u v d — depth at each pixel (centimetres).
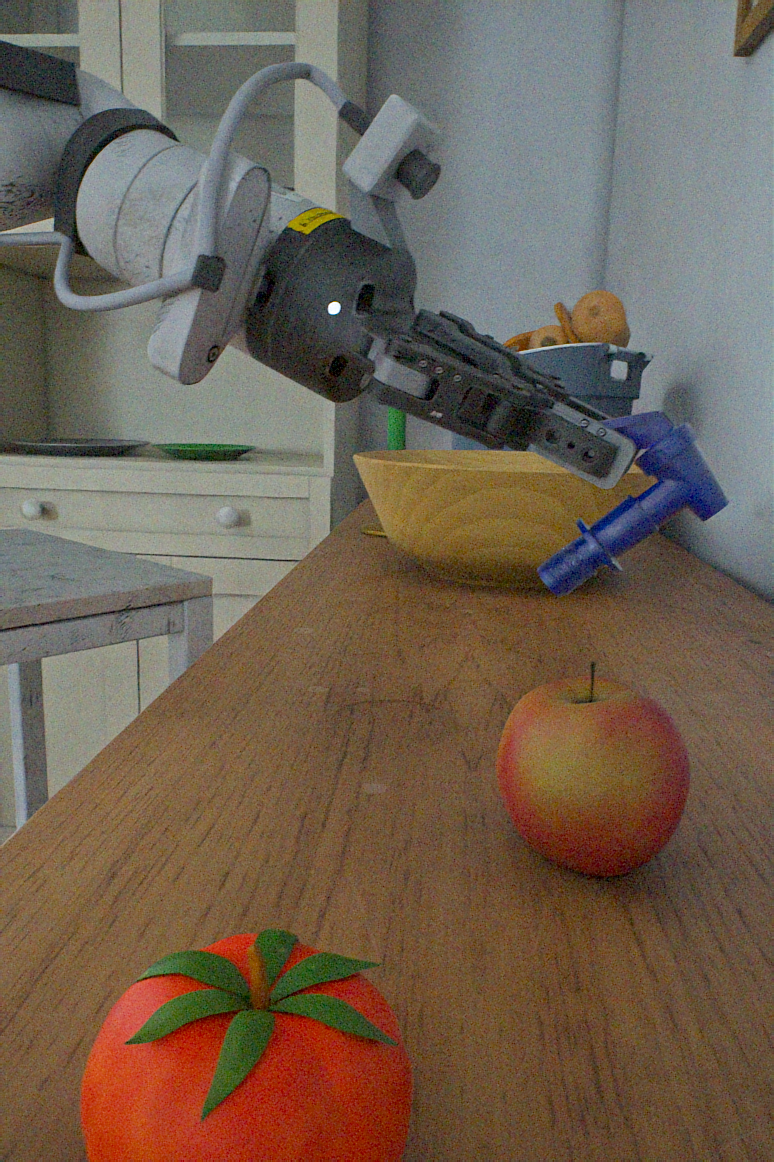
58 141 42.0
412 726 40.7
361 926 25.0
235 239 34.3
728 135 94.2
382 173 36.1
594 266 175.8
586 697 28.9
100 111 43.5
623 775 25.8
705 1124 18.3
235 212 33.4
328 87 36.8
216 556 151.9
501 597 69.1
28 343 178.5
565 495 65.7
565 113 171.0
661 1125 18.3
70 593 64.7
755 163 84.8
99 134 40.3
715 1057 20.3
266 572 151.6
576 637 57.5
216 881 27.1
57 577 70.3
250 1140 13.3
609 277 168.8
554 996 22.2
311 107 136.7
